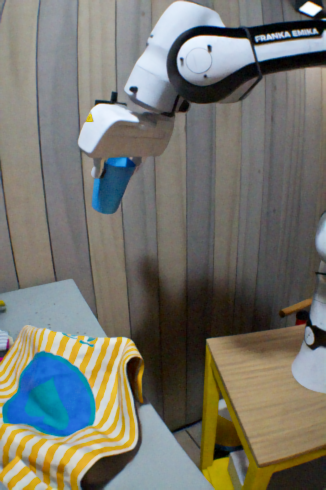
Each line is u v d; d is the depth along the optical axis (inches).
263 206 45.43
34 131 29.36
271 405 24.34
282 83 41.05
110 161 24.58
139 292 39.97
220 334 48.77
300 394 25.12
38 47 26.88
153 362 44.25
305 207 49.66
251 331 52.15
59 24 26.95
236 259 45.82
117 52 30.49
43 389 15.28
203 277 43.91
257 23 36.57
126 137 20.89
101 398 15.73
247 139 40.95
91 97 30.87
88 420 15.05
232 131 39.57
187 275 42.62
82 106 30.75
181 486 11.82
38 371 15.63
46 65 27.86
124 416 14.41
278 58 13.73
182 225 40.11
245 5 35.01
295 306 43.49
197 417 52.52
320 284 24.33
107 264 37.01
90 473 12.34
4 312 24.87
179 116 35.81
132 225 37.02
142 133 22.07
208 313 46.25
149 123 21.92
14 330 22.62
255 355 30.40
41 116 29.24
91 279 36.63
